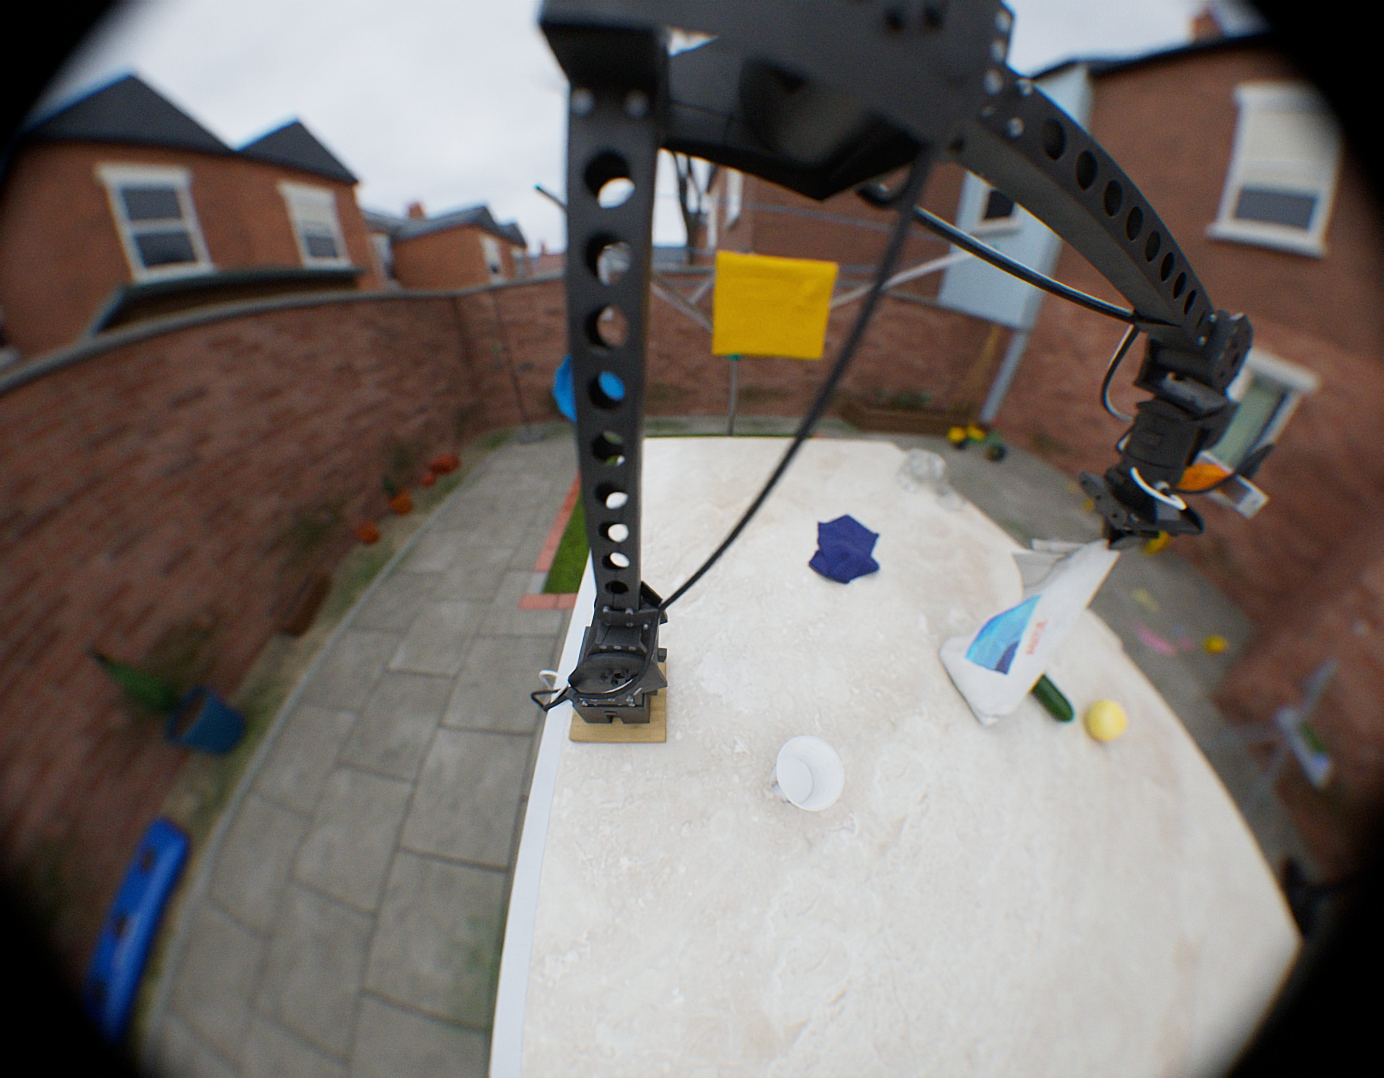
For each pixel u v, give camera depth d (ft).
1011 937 0.429
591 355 0.371
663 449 3.412
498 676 3.867
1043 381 10.395
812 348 3.615
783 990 0.475
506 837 2.383
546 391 11.975
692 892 0.717
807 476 2.920
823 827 0.851
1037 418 11.064
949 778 0.911
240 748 2.228
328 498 5.288
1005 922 0.473
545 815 0.888
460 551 5.967
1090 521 7.000
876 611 1.618
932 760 0.979
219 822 1.430
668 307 10.319
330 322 4.757
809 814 0.891
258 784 2.003
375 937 1.333
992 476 9.239
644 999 0.468
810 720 1.172
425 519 6.928
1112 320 6.595
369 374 6.187
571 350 0.365
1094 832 0.571
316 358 4.607
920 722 1.112
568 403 11.922
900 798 0.890
